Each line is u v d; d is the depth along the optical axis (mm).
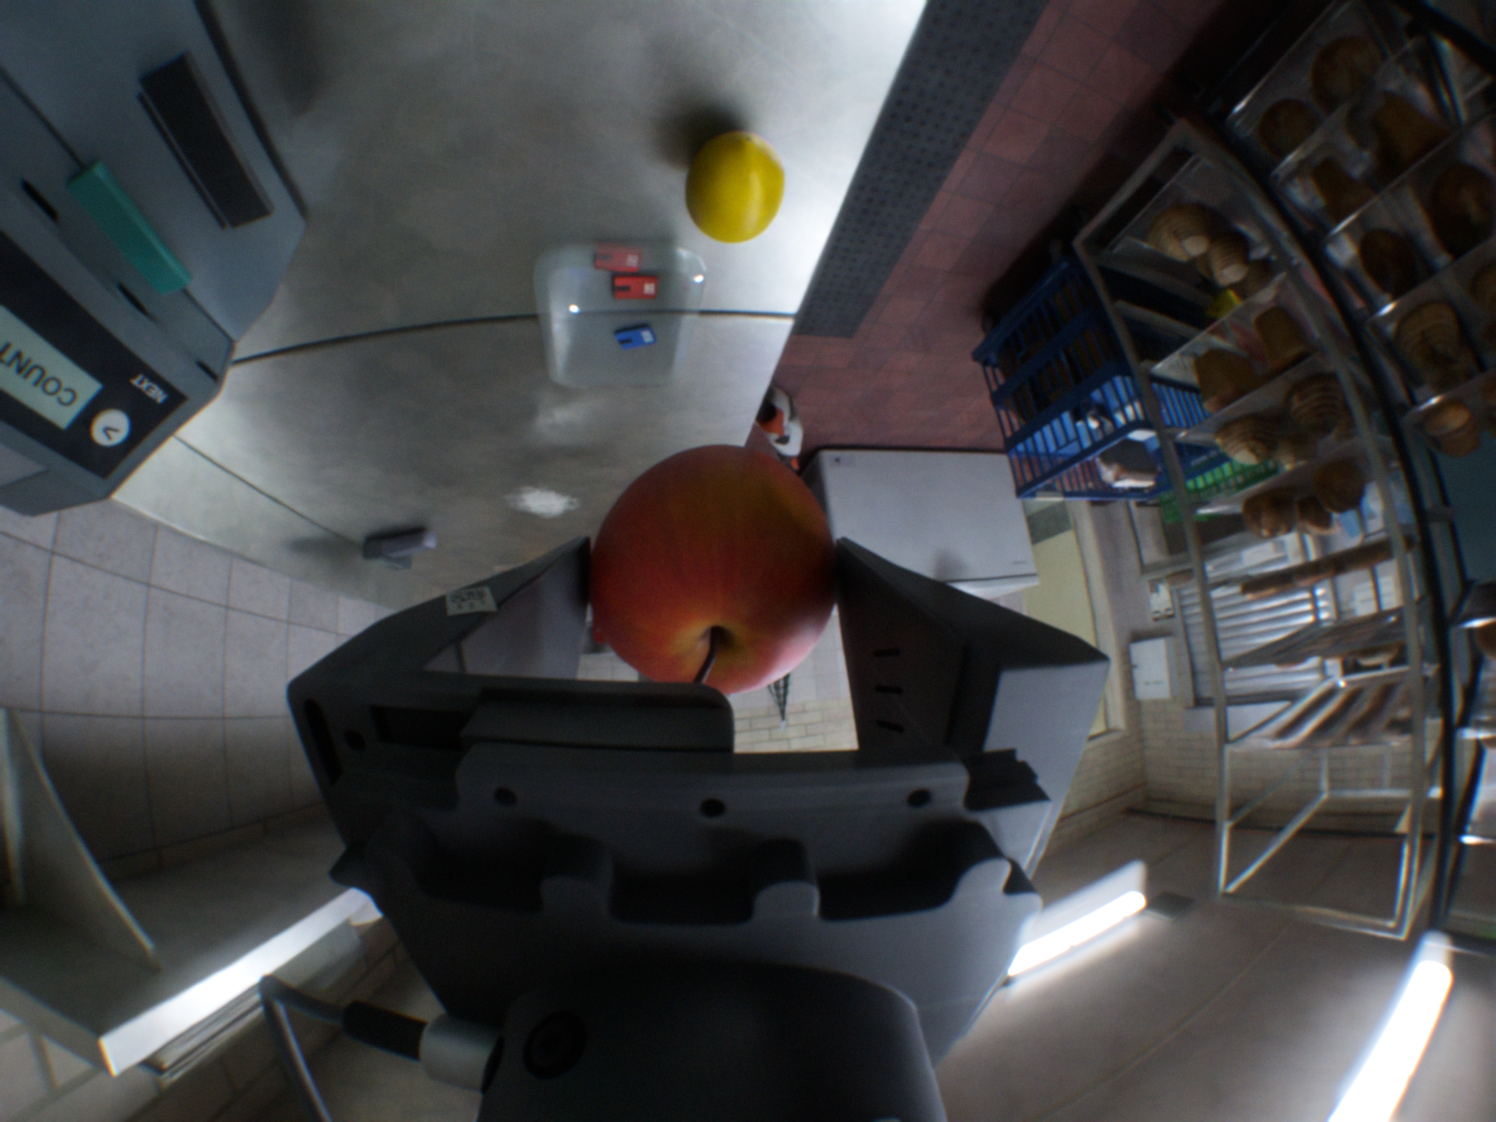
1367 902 770
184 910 240
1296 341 606
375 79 152
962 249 1342
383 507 687
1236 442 814
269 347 316
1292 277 517
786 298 369
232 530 499
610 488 722
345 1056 429
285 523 620
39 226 52
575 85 187
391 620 74
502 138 210
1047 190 1072
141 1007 104
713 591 108
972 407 2368
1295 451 847
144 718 341
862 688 112
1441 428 289
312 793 658
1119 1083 808
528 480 663
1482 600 277
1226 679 2550
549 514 801
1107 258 1076
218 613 502
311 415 426
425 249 273
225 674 503
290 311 288
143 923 188
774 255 324
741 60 183
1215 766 2563
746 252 320
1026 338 1454
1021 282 1470
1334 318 606
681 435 585
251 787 512
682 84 195
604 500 766
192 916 237
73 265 75
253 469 501
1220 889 692
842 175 257
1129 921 1794
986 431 2645
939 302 1599
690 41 171
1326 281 441
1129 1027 1062
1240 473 1526
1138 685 3283
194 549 460
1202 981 1081
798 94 203
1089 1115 732
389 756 52
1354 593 1573
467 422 497
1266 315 667
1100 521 3725
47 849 135
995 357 1636
